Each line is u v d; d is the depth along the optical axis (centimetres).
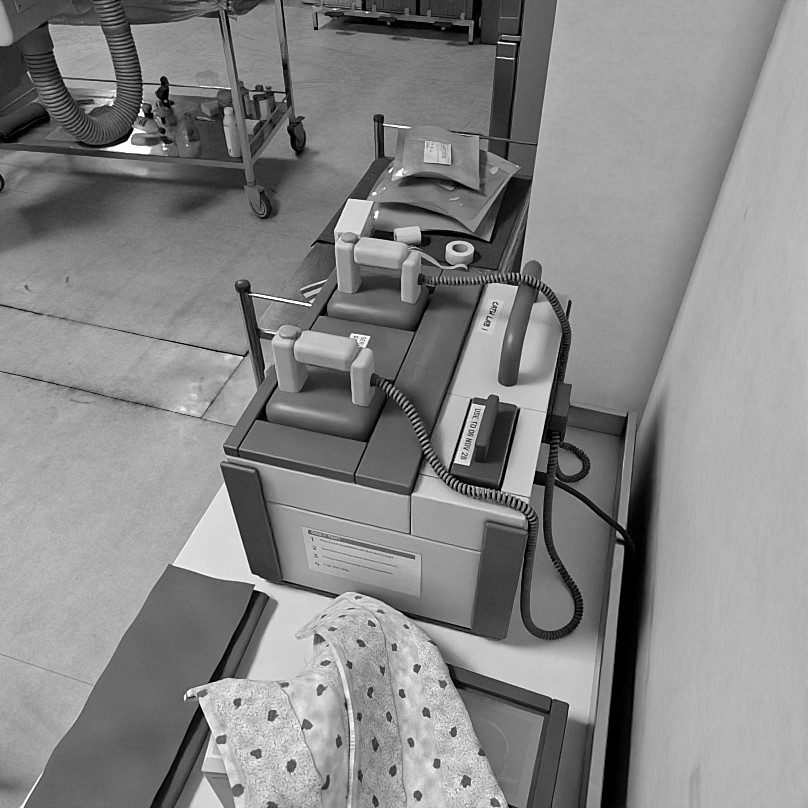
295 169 354.4
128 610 179.4
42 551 192.2
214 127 328.9
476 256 145.6
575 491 70.5
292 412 58.0
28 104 349.2
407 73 449.6
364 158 363.0
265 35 504.3
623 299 87.2
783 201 47.8
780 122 53.7
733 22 64.1
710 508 49.8
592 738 56.8
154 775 56.1
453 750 54.8
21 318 267.0
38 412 230.7
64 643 173.0
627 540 69.6
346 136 382.2
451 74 448.1
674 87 69.2
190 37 501.7
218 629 65.2
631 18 66.3
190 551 73.9
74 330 261.6
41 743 156.2
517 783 54.6
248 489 58.9
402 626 61.5
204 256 297.4
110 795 55.3
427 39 497.0
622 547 69.6
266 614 68.7
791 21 57.4
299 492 58.2
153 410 231.2
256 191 309.0
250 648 66.2
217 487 208.0
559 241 84.4
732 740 35.3
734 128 70.2
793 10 57.6
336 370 56.2
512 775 55.0
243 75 448.0
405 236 145.3
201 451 218.2
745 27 64.1
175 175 350.2
